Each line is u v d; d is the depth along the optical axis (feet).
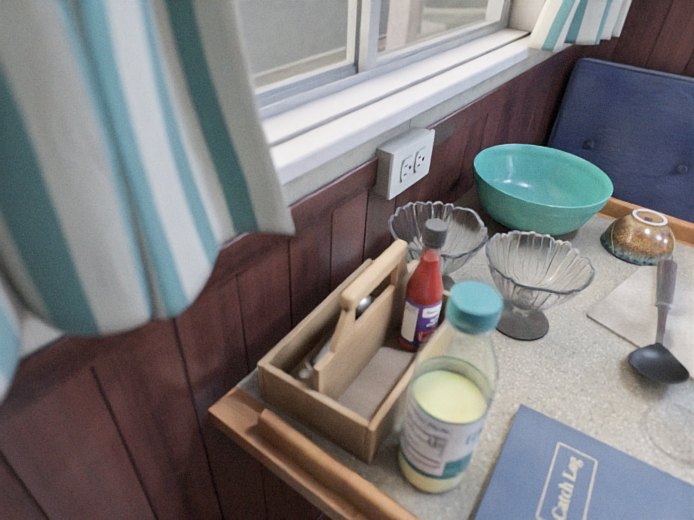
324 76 2.069
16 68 0.620
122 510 1.751
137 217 0.817
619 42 4.253
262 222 1.184
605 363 2.096
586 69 4.248
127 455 1.655
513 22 3.222
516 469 1.617
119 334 1.386
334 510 1.544
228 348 1.880
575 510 1.518
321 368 1.586
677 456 1.758
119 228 0.792
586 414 1.880
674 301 2.435
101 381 1.427
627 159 4.296
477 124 3.108
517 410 1.877
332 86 2.005
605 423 1.852
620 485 1.593
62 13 0.591
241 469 2.374
